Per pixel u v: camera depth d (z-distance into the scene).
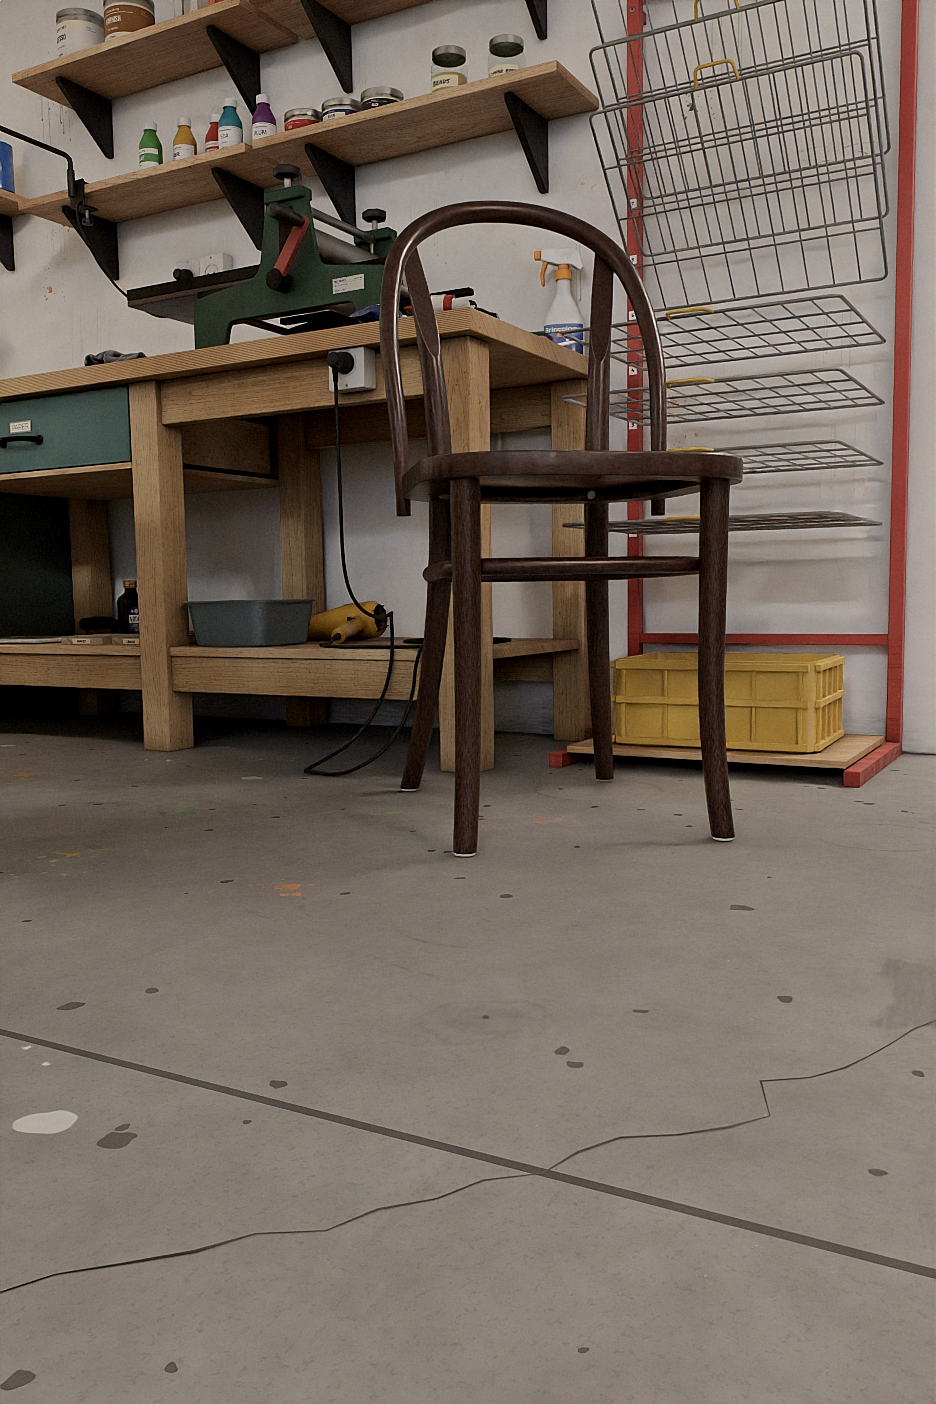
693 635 2.246
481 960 0.959
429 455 1.648
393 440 1.563
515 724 2.513
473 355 1.884
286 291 2.183
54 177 3.033
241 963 0.961
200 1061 0.759
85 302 3.021
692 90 1.877
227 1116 0.679
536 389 2.329
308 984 0.907
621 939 1.011
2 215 3.093
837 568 2.147
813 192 2.105
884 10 2.018
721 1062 0.745
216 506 2.869
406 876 1.248
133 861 1.339
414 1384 0.446
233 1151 0.636
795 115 1.986
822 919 1.063
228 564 2.867
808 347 2.135
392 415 1.562
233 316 2.251
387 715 2.676
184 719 2.313
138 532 2.266
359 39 2.542
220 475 2.482
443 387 1.644
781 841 1.393
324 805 1.677
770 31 2.115
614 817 1.556
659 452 1.293
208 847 1.408
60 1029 0.820
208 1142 0.647
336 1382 0.448
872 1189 0.585
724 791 1.393
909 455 2.067
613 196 2.291
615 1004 0.853
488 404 1.934
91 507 2.973
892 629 2.060
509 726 2.521
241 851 1.383
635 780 1.856
